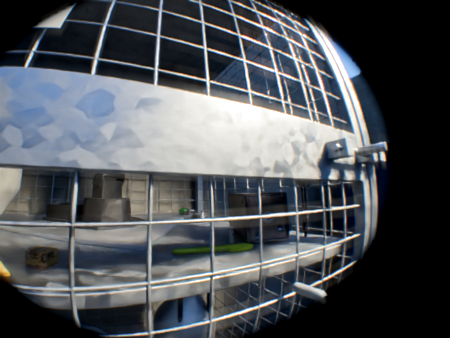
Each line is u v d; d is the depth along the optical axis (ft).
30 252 0.642
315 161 0.766
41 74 0.455
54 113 0.451
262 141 0.673
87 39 2.147
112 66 2.742
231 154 0.613
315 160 0.767
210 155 0.584
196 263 0.779
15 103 0.421
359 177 0.897
